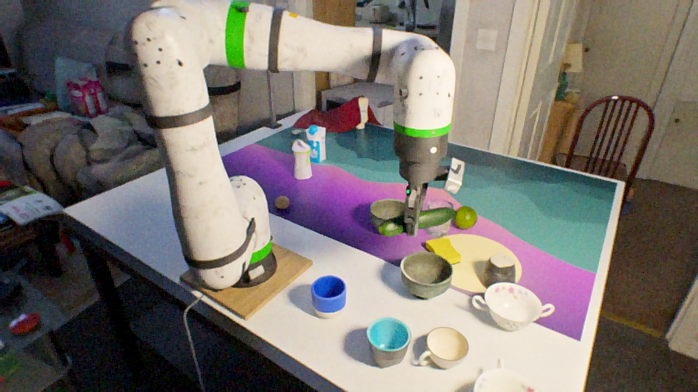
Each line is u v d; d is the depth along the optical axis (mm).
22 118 2765
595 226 1284
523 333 917
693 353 1824
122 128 2606
